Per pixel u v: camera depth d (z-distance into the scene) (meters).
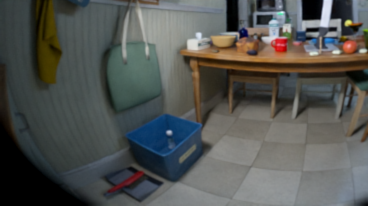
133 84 0.726
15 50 0.287
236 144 0.920
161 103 0.968
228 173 0.603
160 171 0.513
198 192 0.424
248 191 0.435
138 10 0.848
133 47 0.781
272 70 0.972
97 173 0.342
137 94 0.732
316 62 0.821
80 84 0.528
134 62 0.769
